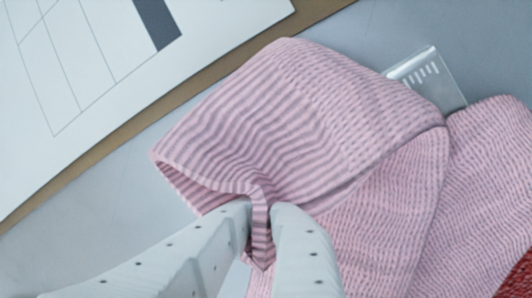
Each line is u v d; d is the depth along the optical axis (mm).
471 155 116
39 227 190
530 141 106
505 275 123
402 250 121
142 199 167
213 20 139
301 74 110
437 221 124
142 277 76
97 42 152
